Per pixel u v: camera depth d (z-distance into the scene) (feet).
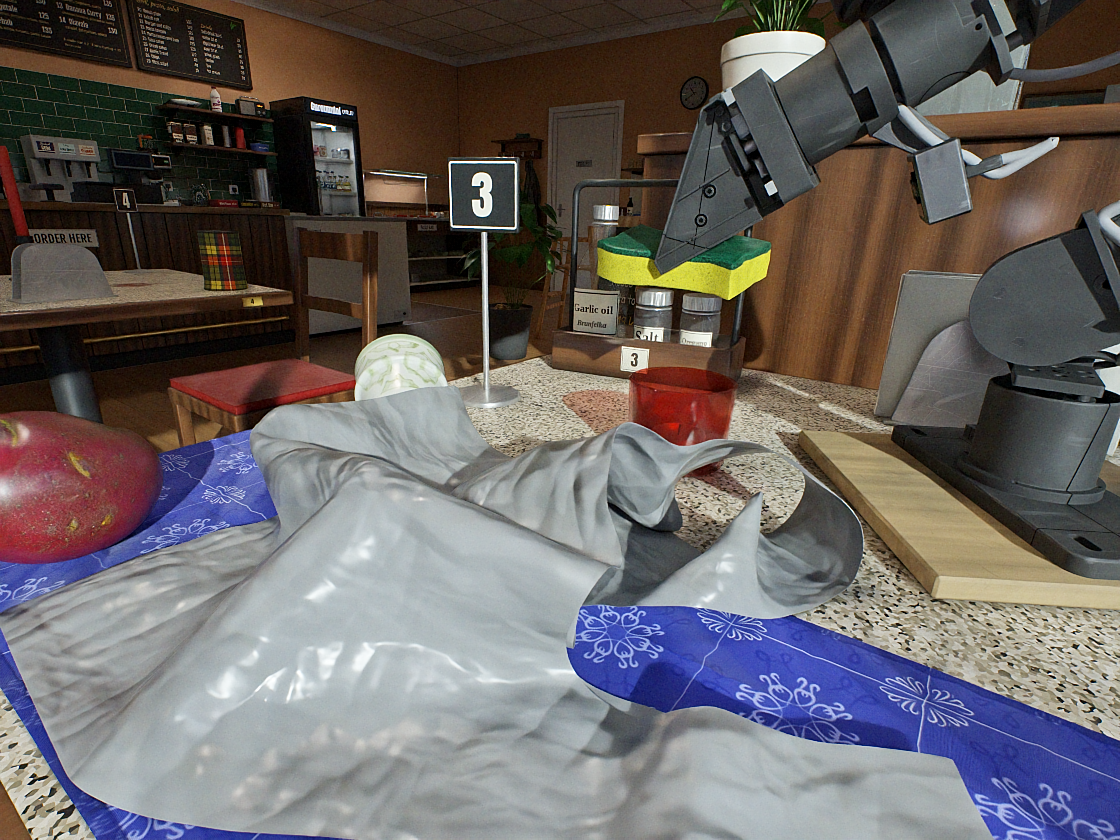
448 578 0.657
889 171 2.383
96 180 15.880
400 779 0.574
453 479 1.218
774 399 1.899
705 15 18.765
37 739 0.616
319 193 19.243
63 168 15.289
